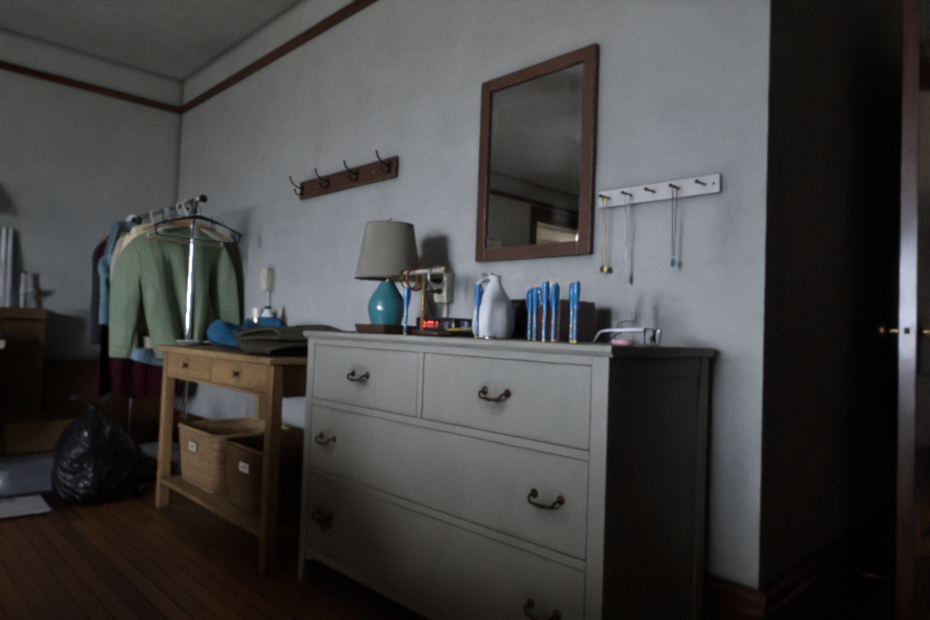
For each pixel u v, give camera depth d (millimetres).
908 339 1968
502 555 1523
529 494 1449
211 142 4174
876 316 2317
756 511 1584
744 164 1650
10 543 2450
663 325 1791
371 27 2910
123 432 3102
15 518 2749
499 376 1560
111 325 3284
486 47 2362
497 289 1745
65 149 4088
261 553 2241
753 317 1614
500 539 1529
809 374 1827
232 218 3881
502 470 1537
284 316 3354
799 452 1771
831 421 1963
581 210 1985
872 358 2281
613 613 1364
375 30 2886
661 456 1505
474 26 2415
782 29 1683
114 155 4286
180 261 3412
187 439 2905
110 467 2978
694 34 1769
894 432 2498
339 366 2068
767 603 1552
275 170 3511
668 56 1823
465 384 1644
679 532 1566
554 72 2105
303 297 3224
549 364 1451
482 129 2320
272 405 2248
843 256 2046
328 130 3133
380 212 2787
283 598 2047
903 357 1975
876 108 2317
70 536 2550
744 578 1597
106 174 4252
